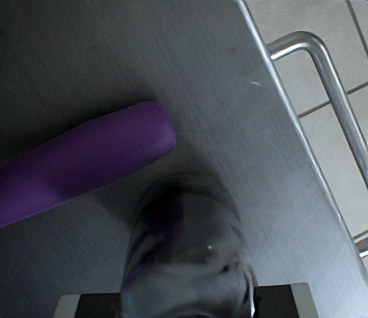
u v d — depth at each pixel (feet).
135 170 0.652
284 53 1.006
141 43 0.673
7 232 0.710
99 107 0.686
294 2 3.620
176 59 0.685
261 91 0.712
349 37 3.739
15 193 0.604
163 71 0.686
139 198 0.725
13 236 0.713
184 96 0.699
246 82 0.706
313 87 3.793
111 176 0.631
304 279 0.795
